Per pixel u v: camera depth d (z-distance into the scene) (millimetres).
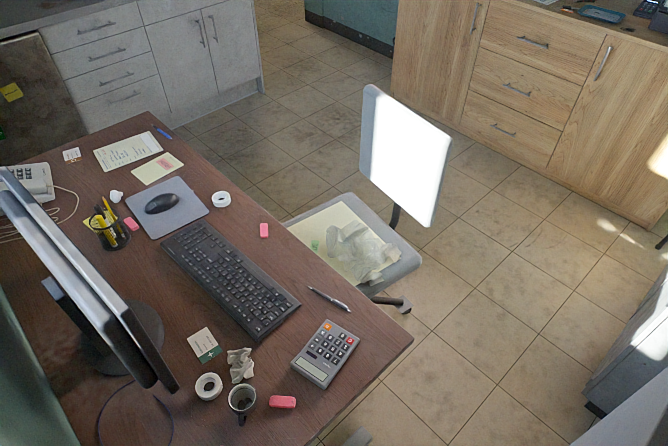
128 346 766
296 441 916
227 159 2751
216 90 2976
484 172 2666
